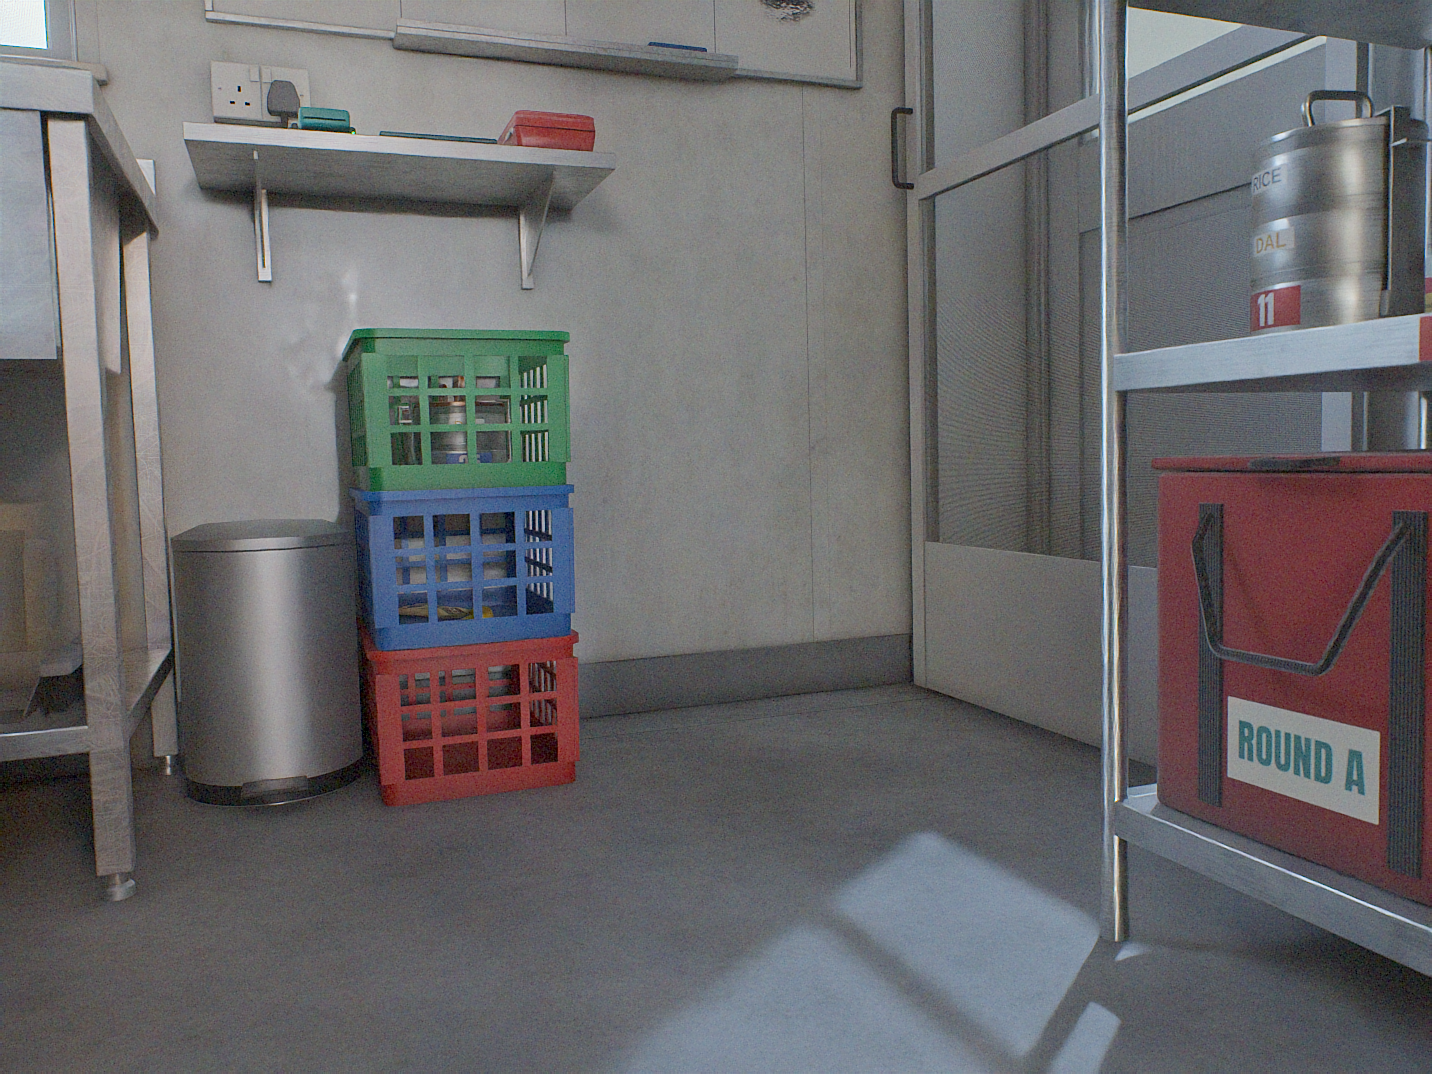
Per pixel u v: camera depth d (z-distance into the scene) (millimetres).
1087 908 1144
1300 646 880
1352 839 845
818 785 1591
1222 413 1807
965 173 1952
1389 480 803
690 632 2117
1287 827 900
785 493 2173
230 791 1563
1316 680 868
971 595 2007
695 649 2123
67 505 1733
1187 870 1239
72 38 1724
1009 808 1468
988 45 2161
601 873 1276
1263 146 932
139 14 1731
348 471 1879
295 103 1766
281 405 1836
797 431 2174
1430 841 787
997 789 1550
